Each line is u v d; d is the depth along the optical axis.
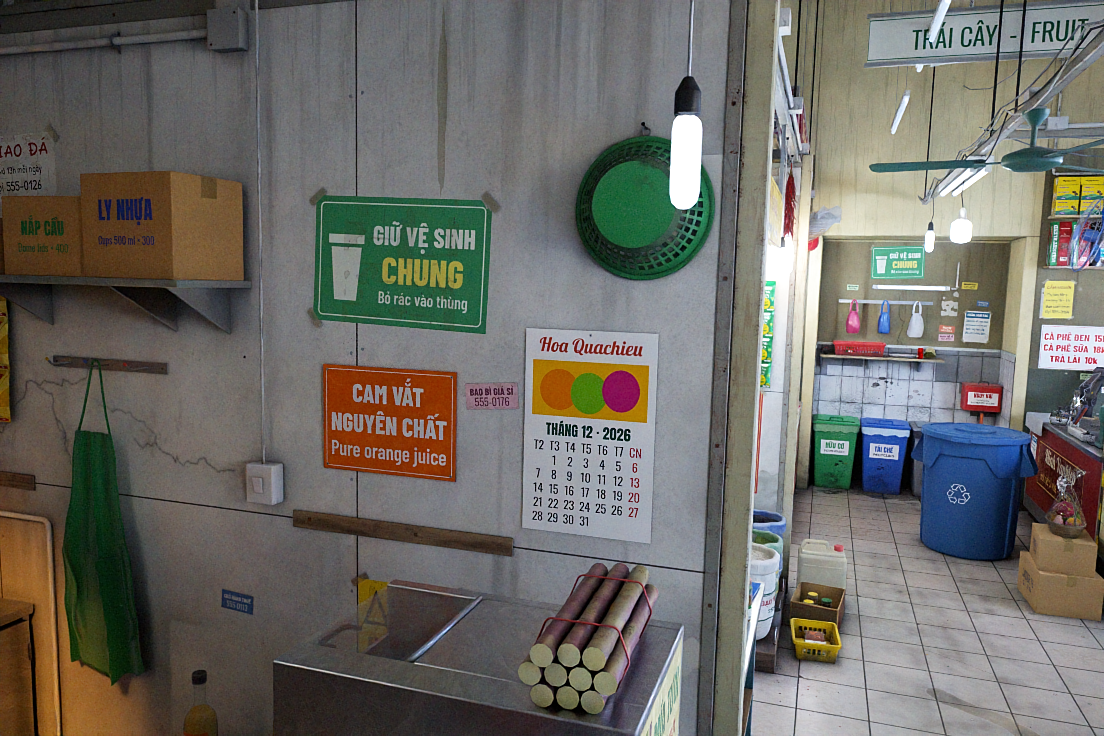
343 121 1.924
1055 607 4.672
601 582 1.333
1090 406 6.449
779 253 3.920
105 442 2.180
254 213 2.027
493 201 1.824
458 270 1.864
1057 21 3.948
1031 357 6.784
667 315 1.726
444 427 1.913
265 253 2.028
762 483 4.882
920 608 4.734
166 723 2.283
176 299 2.129
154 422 2.192
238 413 2.102
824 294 7.818
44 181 2.227
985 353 7.424
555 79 1.752
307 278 1.997
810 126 7.053
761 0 1.611
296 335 2.023
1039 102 2.940
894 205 7.001
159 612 2.252
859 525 6.367
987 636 4.373
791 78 7.162
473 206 1.837
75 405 2.275
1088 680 3.902
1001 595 4.969
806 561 4.717
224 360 2.099
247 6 1.975
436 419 1.917
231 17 1.949
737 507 1.723
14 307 2.311
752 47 1.624
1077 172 6.536
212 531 2.166
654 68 1.684
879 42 4.203
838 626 4.338
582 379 1.796
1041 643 4.302
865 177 7.051
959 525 5.620
